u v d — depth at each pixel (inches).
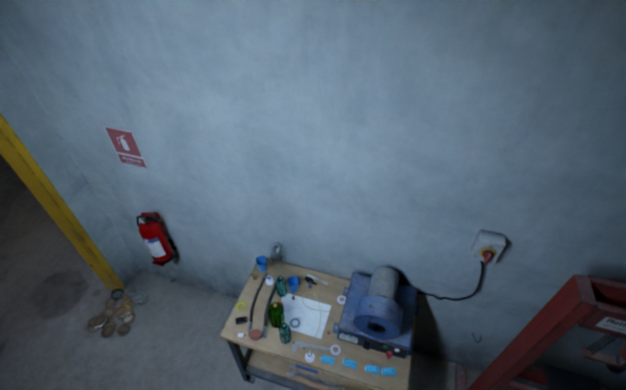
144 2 55.72
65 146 89.16
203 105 66.41
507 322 83.51
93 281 123.79
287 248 90.05
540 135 51.09
